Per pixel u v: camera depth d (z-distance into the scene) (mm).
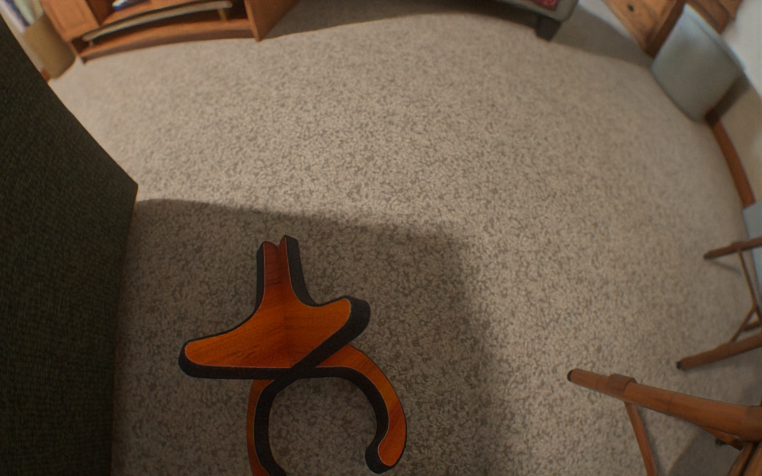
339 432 443
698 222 609
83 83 897
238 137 684
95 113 781
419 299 532
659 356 460
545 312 518
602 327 499
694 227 601
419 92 745
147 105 763
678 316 493
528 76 808
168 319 510
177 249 568
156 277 543
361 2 983
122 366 466
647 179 663
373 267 555
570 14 766
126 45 915
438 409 457
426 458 423
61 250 326
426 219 594
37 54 766
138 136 708
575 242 576
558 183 638
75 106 825
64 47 902
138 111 755
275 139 677
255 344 355
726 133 740
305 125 694
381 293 537
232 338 338
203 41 902
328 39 856
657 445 373
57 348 285
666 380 434
